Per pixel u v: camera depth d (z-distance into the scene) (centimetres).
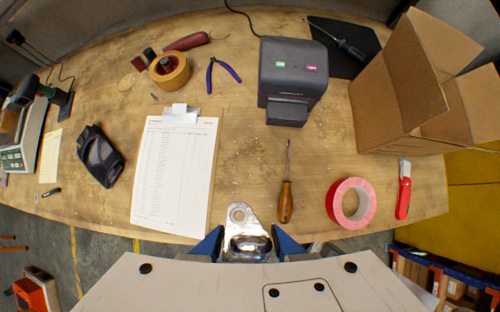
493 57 33.8
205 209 35.0
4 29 22.7
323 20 44.1
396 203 32.8
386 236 110.2
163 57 37.8
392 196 33.5
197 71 42.0
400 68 19.7
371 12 42.5
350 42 42.0
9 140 32.0
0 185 36.8
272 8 46.1
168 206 35.6
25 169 35.8
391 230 110.7
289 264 6.4
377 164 35.2
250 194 35.7
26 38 33.5
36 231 124.7
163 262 6.4
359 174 35.1
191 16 47.1
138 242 120.0
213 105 39.8
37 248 120.5
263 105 36.9
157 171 37.1
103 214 36.3
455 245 53.0
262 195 35.5
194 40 40.0
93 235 122.2
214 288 5.2
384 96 25.4
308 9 45.6
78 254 118.8
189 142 38.0
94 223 35.9
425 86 14.9
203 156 37.2
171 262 6.4
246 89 40.2
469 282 36.3
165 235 34.8
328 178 35.4
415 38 14.4
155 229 34.7
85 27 42.3
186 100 40.5
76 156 39.9
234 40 43.6
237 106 39.4
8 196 39.4
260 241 10.6
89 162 37.7
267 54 26.9
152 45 45.4
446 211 31.0
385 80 24.5
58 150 40.7
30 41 35.8
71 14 34.6
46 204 37.6
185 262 6.5
